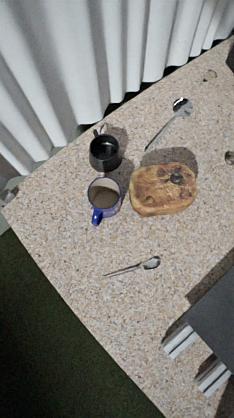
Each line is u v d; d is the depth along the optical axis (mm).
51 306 1288
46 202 677
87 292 619
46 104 520
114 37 502
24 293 1304
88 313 607
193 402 547
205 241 649
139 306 610
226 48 821
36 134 588
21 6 316
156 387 559
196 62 800
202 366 570
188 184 582
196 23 634
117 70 612
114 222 663
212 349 539
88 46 459
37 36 378
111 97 727
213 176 693
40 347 1232
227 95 764
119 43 524
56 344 1238
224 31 800
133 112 744
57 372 1200
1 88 403
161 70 737
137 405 1155
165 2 498
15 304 1288
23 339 1242
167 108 748
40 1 339
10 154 570
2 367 1201
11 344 1233
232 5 703
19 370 1199
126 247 647
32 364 1208
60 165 703
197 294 616
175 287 621
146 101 755
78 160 706
